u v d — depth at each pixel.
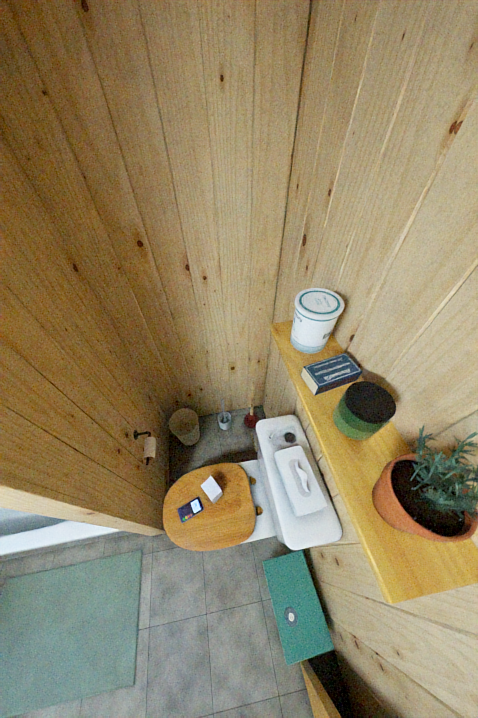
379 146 0.416
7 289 0.544
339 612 0.968
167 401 1.705
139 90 0.593
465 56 0.277
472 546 0.355
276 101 0.648
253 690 1.048
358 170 0.475
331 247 0.613
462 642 0.408
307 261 0.759
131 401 1.202
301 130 0.673
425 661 0.507
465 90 0.282
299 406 1.058
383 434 0.474
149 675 1.090
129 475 1.037
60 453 0.632
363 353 0.551
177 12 0.518
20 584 1.316
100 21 0.511
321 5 0.507
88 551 1.403
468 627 0.392
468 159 0.290
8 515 1.491
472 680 0.400
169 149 0.685
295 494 0.818
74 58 0.541
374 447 0.458
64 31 0.513
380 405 0.412
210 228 0.866
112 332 1.098
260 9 0.533
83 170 0.688
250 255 0.974
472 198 0.293
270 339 1.399
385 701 0.707
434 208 0.340
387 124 0.394
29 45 0.519
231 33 0.551
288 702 1.022
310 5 0.542
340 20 0.461
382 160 0.415
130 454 1.083
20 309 0.573
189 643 1.147
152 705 1.036
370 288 0.494
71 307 0.794
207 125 0.660
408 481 0.343
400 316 0.430
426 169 0.342
